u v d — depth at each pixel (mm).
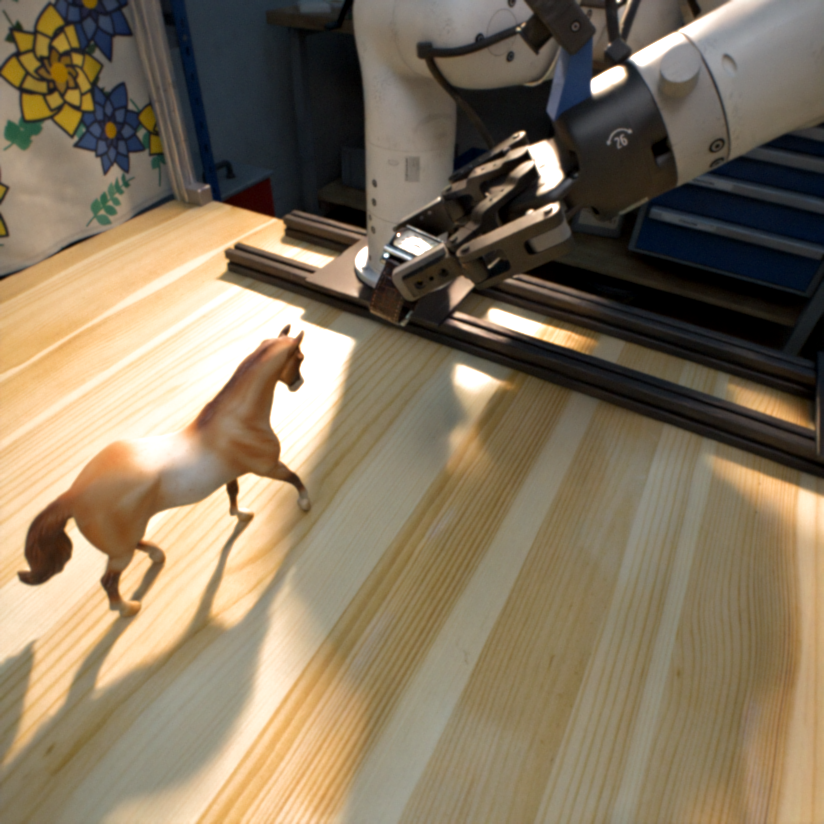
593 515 473
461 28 429
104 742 333
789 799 321
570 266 2457
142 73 801
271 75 2050
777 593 423
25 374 580
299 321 666
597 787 325
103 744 332
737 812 316
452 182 389
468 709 356
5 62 636
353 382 588
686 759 337
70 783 316
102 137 772
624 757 338
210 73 1807
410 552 441
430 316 618
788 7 256
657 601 416
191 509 463
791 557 447
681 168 297
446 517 466
